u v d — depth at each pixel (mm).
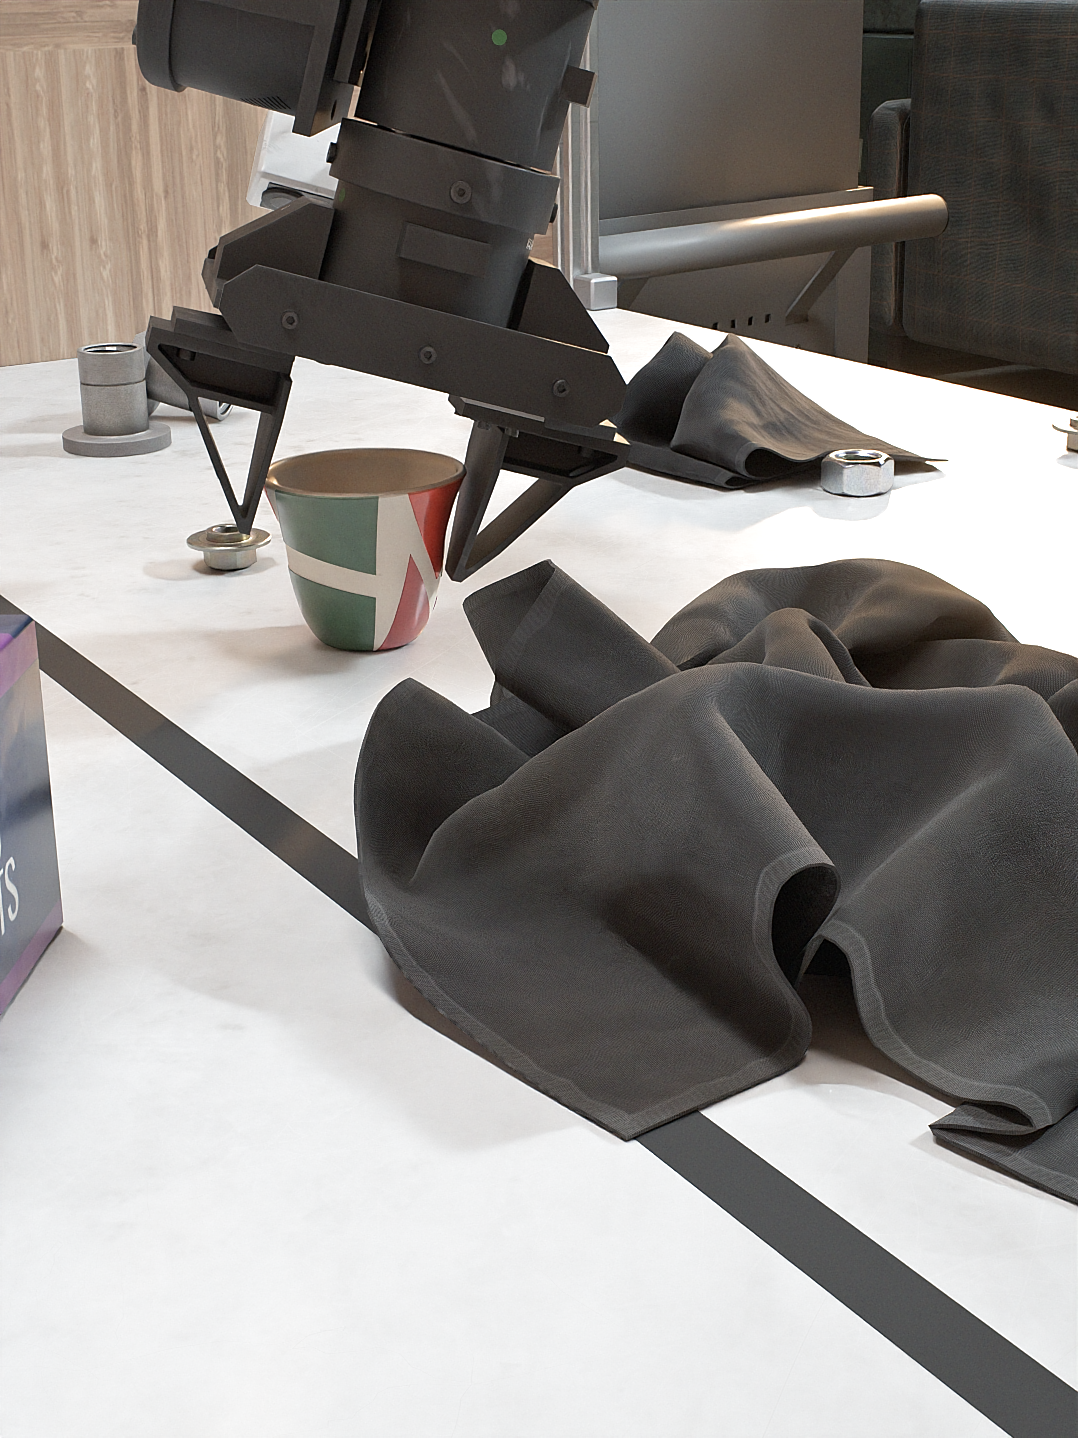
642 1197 368
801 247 1392
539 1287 344
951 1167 375
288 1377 323
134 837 519
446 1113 395
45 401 1017
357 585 635
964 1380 319
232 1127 391
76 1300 342
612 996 435
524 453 643
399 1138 387
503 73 583
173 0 580
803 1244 353
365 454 673
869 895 406
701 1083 401
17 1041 423
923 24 4240
